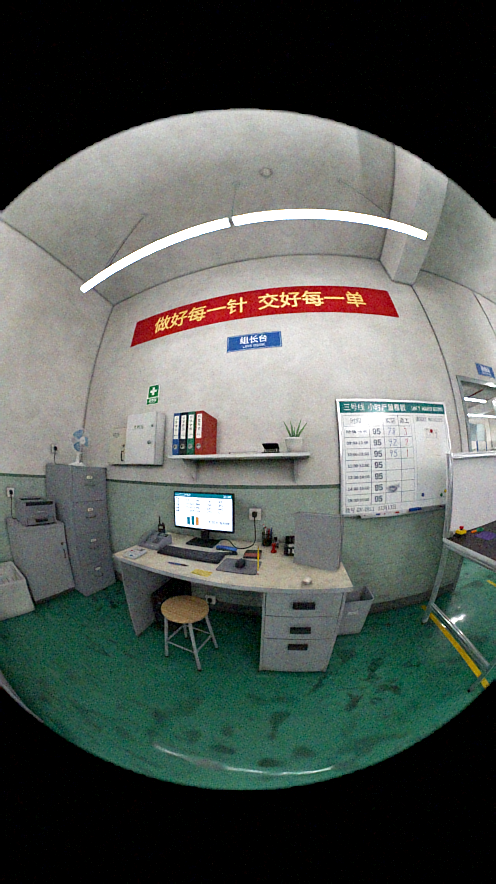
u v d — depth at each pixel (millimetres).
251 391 1724
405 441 1374
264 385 1704
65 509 1484
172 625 1186
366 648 861
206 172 638
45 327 1390
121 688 490
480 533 738
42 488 1563
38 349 1382
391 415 1421
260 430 1675
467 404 5523
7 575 789
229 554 1301
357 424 1485
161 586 1401
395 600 1228
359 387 1519
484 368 1134
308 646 799
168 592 1325
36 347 1347
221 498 1523
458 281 1148
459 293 1203
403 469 1359
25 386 1312
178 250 1672
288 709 481
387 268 1450
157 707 431
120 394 2084
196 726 344
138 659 806
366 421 1470
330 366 1590
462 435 1226
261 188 872
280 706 513
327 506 1497
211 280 1987
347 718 304
